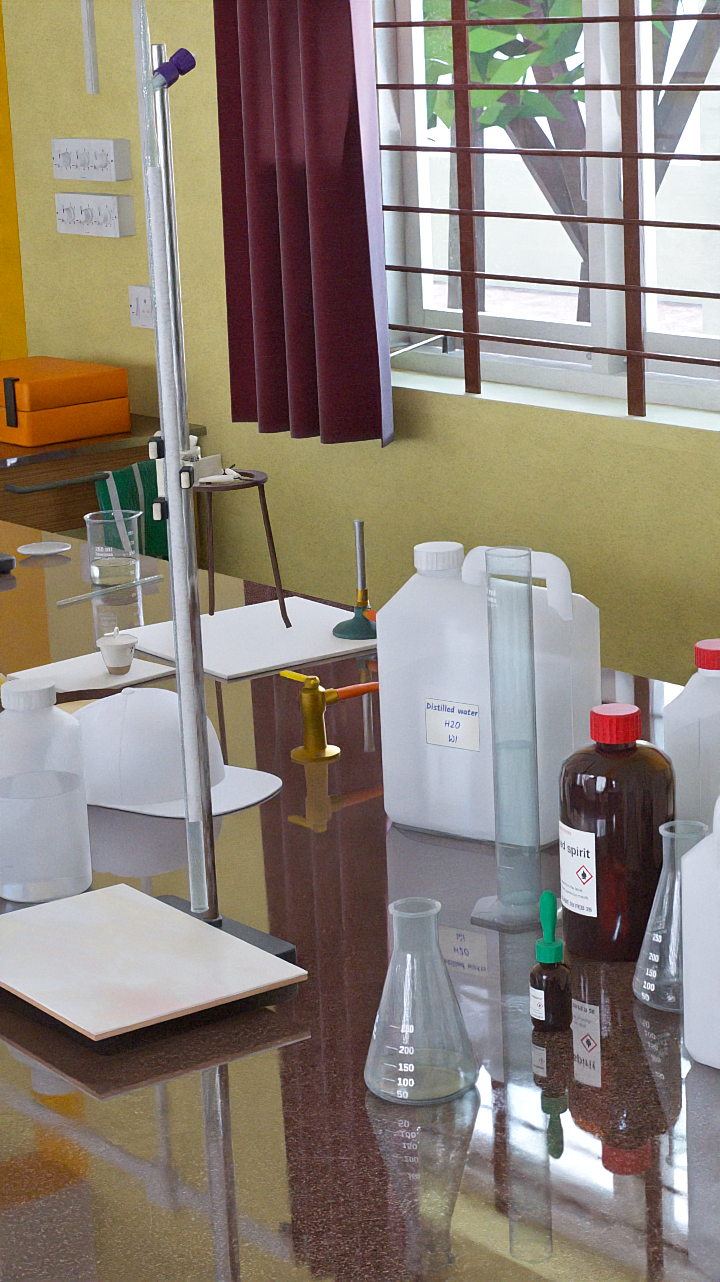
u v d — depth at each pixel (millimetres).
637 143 4659
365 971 2288
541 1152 1922
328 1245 1795
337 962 2312
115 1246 1808
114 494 5602
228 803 2766
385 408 5149
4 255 6337
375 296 5081
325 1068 2088
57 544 4121
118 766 2776
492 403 5046
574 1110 1990
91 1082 2082
